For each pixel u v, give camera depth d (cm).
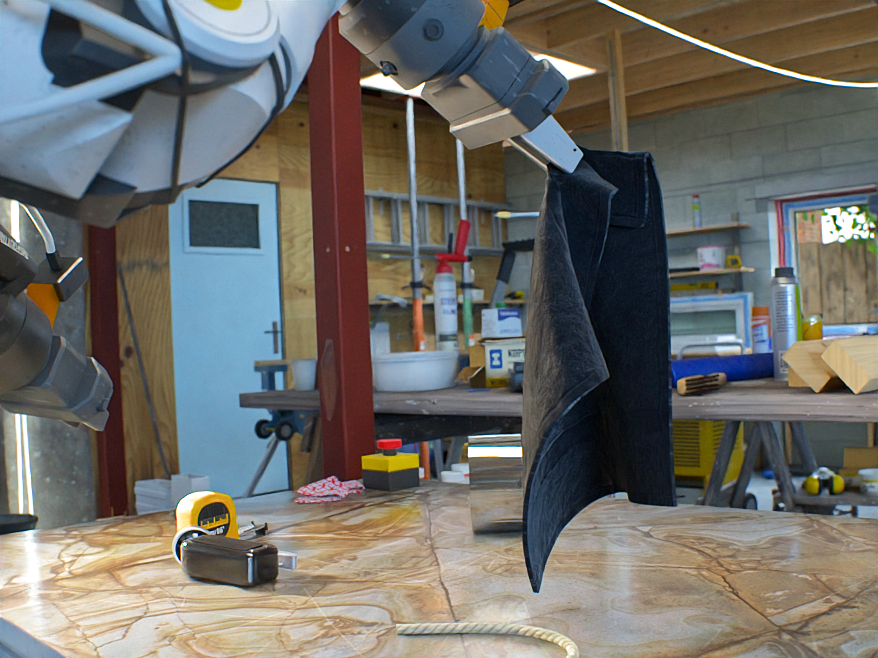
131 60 36.6
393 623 79.1
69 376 78.9
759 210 645.8
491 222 795.3
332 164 182.5
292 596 88.9
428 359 225.2
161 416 579.7
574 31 520.8
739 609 76.8
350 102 185.7
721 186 666.4
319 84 185.0
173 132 43.1
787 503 360.2
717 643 68.7
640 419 72.4
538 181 788.9
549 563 98.1
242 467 624.0
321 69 184.5
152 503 270.4
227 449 616.5
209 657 70.8
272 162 646.3
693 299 677.9
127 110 38.3
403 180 732.1
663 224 72.7
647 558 97.6
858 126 590.1
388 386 226.0
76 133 37.4
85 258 547.5
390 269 719.2
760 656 64.9
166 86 37.8
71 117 36.9
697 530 109.6
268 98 45.7
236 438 621.8
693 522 114.4
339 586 92.3
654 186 73.2
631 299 73.5
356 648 72.6
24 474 469.2
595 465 81.6
